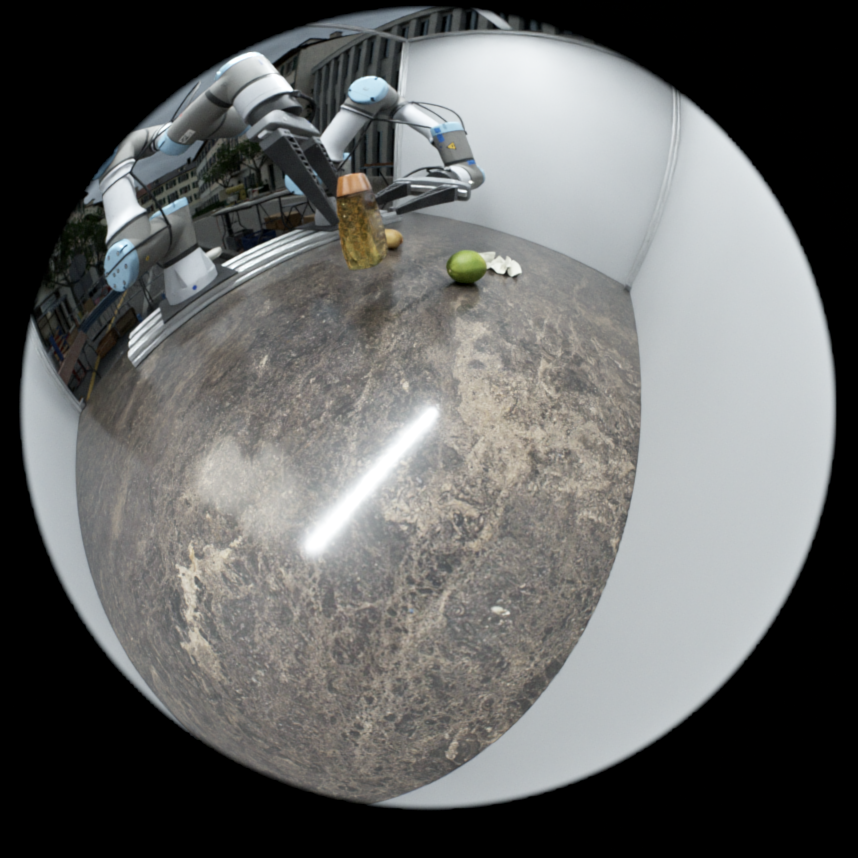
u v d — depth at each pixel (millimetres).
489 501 182
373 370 254
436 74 253
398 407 229
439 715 77
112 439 160
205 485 164
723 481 74
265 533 151
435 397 238
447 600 137
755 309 58
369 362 261
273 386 235
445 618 129
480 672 102
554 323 336
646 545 122
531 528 170
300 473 184
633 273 482
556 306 371
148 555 104
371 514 171
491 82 237
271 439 199
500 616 130
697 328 156
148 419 191
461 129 257
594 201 420
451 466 198
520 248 557
